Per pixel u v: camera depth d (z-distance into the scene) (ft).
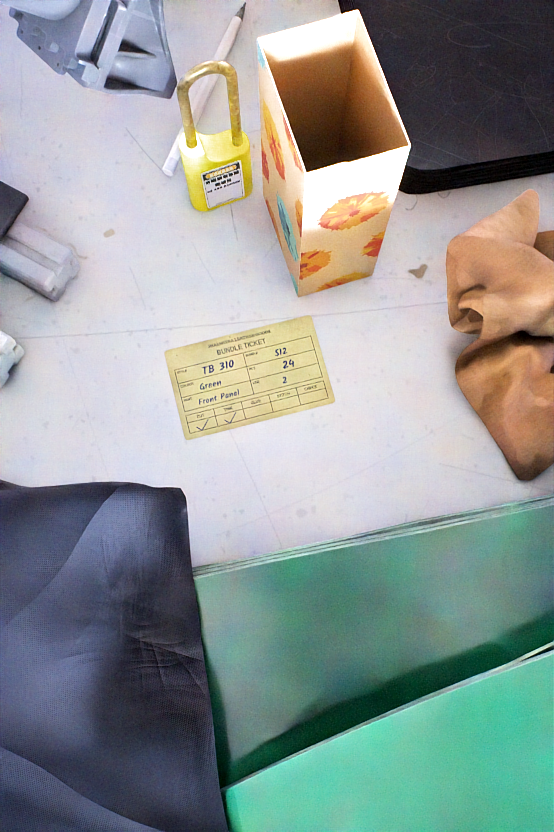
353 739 1.038
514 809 1.000
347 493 1.685
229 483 1.689
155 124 1.867
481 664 1.175
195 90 1.887
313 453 1.703
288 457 1.701
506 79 1.755
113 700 1.101
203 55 1.907
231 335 1.757
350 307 1.773
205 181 1.693
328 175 1.283
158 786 1.050
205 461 1.699
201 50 1.909
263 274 1.789
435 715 1.030
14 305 1.772
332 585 1.198
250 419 1.717
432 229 1.813
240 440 1.708
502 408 1.677
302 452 1.703
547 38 1.777
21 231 1.697
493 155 1.716
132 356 1.748
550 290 1.520
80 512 1.129
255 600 1.193
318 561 1.206
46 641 1.068
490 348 1.661
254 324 1.764
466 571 1.204
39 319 1.765
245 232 1.810
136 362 1.745
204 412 1.720
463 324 1.686
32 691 1.048
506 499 1.683
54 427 1.714
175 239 1.806
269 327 1.761
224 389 1.731
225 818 1.024
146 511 1.170
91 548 1.137
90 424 1.715
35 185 1.834
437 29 1.781
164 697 1.097
